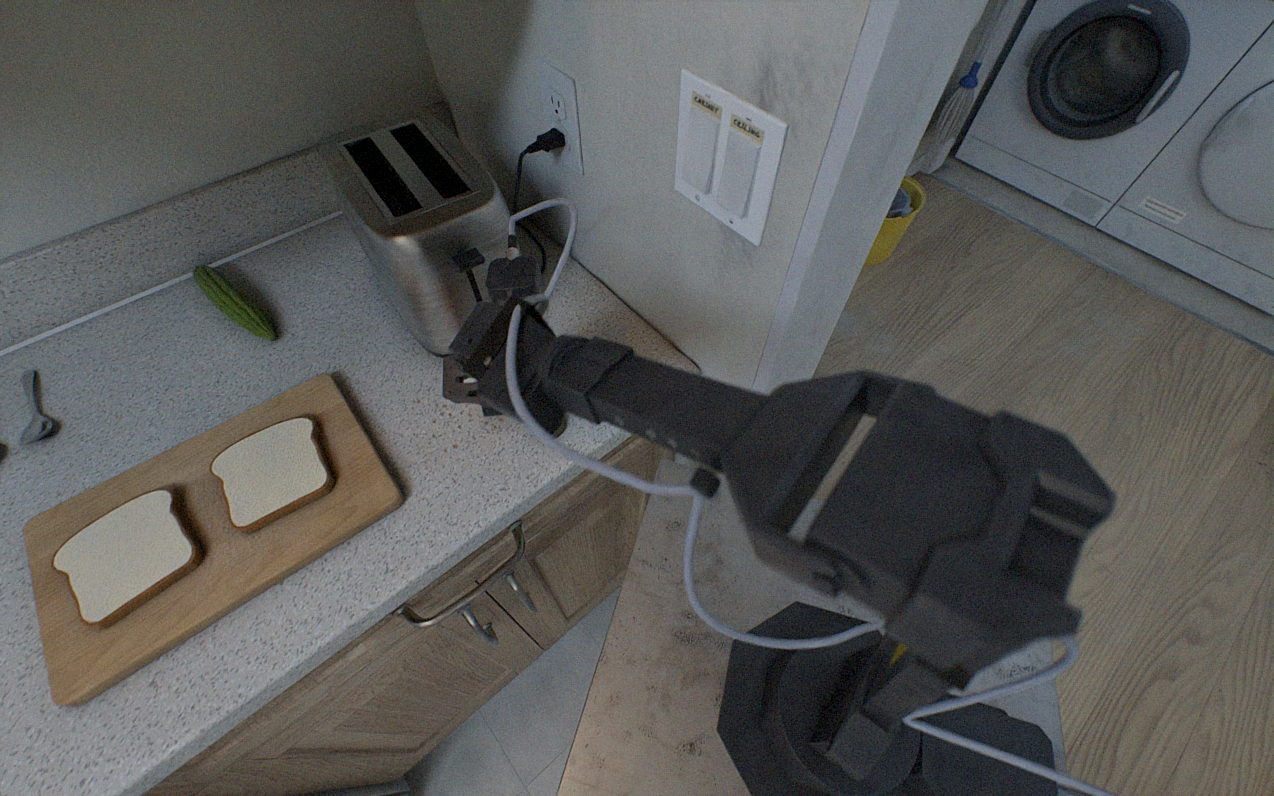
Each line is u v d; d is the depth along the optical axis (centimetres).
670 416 27.1
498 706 126.5
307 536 54.2
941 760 46.8
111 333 70.8
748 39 38.0
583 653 133.2
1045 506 20.0
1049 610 16.5
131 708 47.0
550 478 60.4
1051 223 232.6
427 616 68.6
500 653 100.6
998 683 55.1
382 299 75.2
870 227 49.9
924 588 17.3
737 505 23.1
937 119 230.9
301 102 74.5
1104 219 224.5
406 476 60.0
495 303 40.4
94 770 44.5
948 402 22.3
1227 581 146.4
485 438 63.0
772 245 47.6
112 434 62.3
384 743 91.4
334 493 56.8
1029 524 20.2
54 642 48.2
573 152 63.9
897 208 201.7
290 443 58.6
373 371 68.1
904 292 207.0
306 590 52.9
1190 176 197.1
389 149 62.7
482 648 91.6
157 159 68.2
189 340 70.4
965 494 19.6
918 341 193.1
